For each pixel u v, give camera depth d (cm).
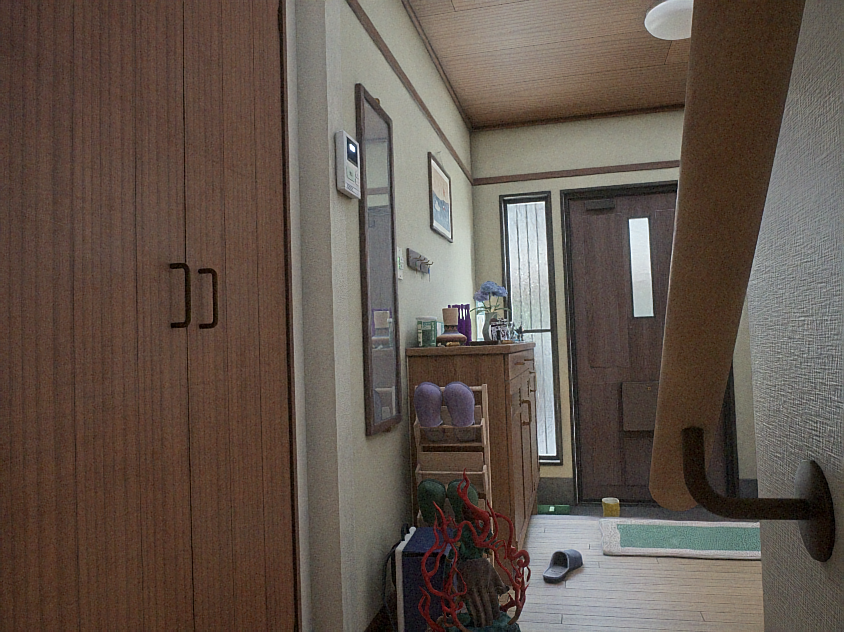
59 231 92.9
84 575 94.3
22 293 86.1
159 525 111.9
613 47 321.8
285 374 163.8
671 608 208.2
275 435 156.8
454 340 249.9
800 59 33.6
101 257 101.2
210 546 127.0
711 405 34.5
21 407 85.0
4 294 83.2
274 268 160.5
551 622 201.8
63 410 92.1
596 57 332.9
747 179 24.2
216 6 138.5
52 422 90.0
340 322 179.7
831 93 29.9
